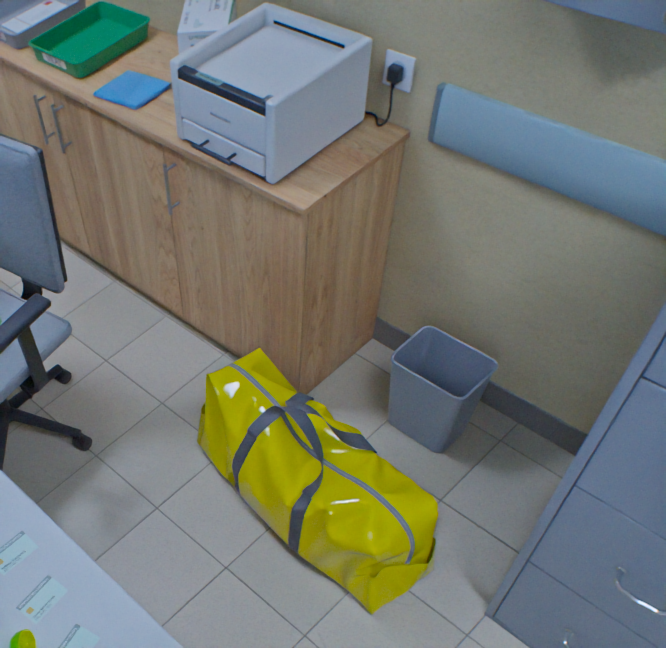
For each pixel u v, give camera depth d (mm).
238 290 2327
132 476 2429
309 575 2155
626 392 1250
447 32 1748
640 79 1510
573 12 1525
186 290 2569
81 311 2895
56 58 2354
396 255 2306
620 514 1430
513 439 2322
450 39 1753
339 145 1987
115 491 2405
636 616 1575
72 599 1385
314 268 2077
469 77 1776
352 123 1996
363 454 2001
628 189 1639
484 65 1731
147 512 2345
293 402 2054
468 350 2172
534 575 1750
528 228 1908
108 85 2280
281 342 2329
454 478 2272
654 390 1208
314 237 1985
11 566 1440
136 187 2397
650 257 1720
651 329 1146
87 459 2491
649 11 1350
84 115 2362
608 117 1600
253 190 1957
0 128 2859
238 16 2185
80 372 2716
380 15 1847
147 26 2405
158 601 2170
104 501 2389
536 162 1758
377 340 2614
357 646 2021
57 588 1401
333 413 2467
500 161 1826
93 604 1374
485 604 2041
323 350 2416
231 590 2160
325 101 1865
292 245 1997
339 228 2045
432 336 2245
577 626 1748
